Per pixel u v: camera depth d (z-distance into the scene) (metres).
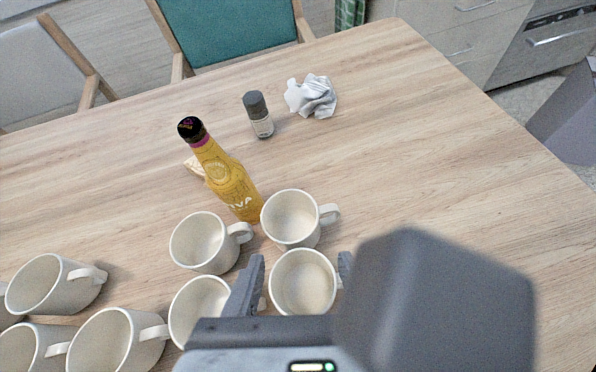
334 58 0.643
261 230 0.422
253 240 0.415
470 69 1.163
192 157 0.494
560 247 0.338
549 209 0.366
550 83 1.433
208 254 0.404
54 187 0.557
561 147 1.109
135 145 0.589
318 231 0.351
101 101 1.447
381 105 0.530
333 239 0.394
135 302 0.391
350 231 0.397
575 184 0.379
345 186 0.441
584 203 0.362
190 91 0.668
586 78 0.954
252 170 0.493
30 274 0.370
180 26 0.909
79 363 0.293
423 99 0.520
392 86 0.555
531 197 0.379
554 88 1.409
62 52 0.921
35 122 1.450
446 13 0.899
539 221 0.359
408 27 0.665
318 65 0.638
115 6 1.113
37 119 1.439
